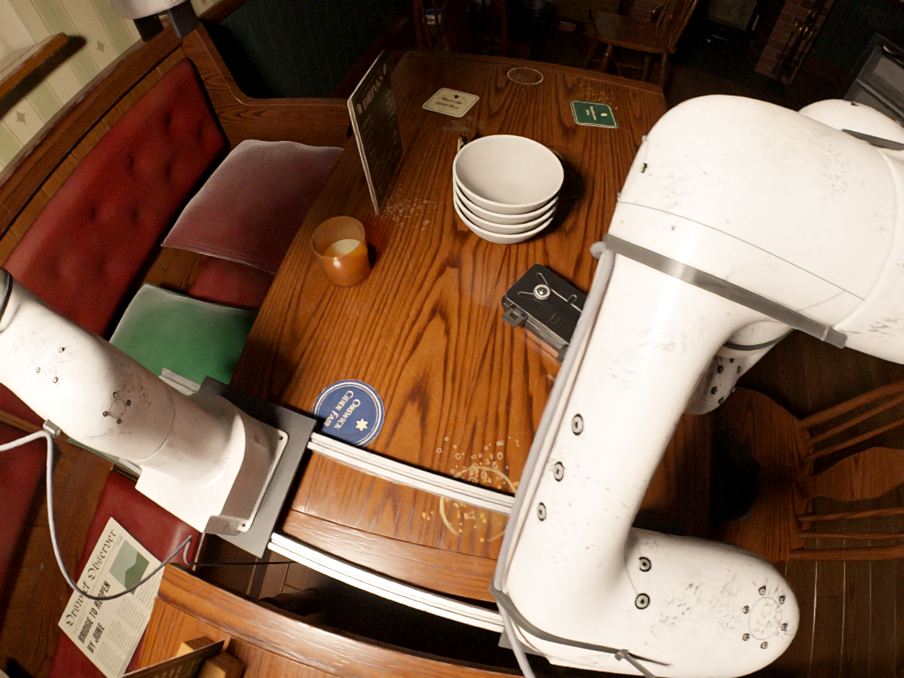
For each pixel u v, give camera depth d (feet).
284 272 2.055
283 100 3.320
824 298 0.364
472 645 3.157
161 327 2.488
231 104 3.333
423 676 1.223
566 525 0.478
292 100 3.310
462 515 1.521
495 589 0.586
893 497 3.471
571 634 0.514
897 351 0.377
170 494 1.214
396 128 2.214
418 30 4.213
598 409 0.449
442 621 3.252
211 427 1.232
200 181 3.588
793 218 0.332
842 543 3.308
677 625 0.502
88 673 1.697
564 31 8.319
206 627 1.262
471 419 1.703
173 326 2.501
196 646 1.129
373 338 1.877
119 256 2.689
